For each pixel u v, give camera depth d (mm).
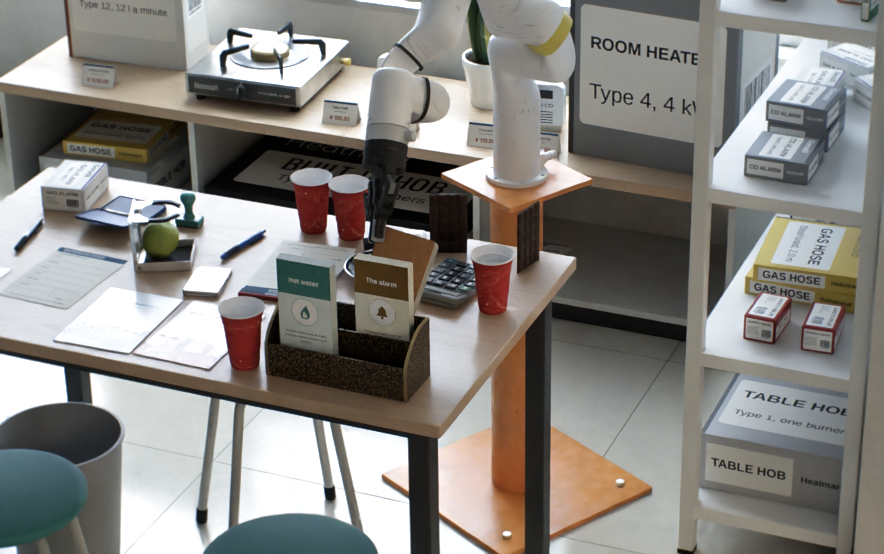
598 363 5378
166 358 3862
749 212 5360
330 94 5783
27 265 4188
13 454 4167
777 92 4460
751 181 4302
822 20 4066
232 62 5774
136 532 4746
